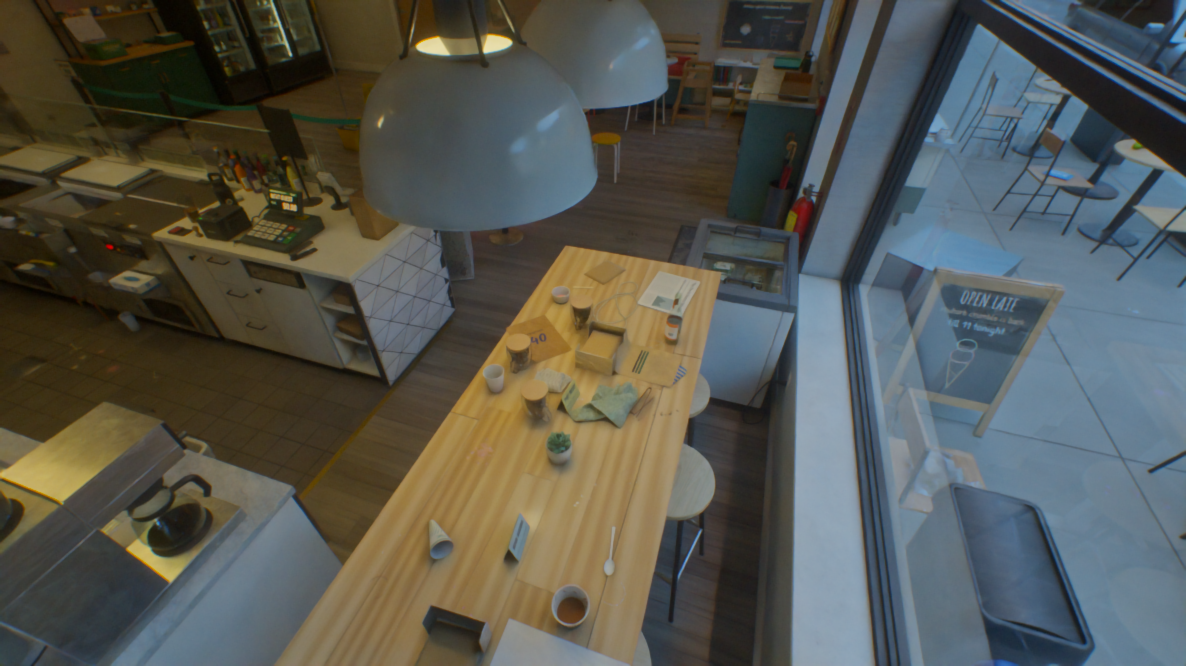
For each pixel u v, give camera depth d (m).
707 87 6.517
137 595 1.282
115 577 1.221
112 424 1.242
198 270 3.013
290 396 3.169
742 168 4.558
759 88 4.406
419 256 3.147
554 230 4.742
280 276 2.777
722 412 3.046
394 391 3.194
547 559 1.313
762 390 2.868
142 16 6.767
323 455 2.830
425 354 3.453
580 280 2.276
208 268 2.963
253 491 1.635
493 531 1.373
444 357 3.429
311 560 1.820
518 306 3.856
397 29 8.466
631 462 1.537
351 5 8.471
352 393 3.184
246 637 1.605
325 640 1.175
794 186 4.663
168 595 1.362
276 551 1.647
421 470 1.521
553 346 1.938
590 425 1.646
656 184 5.493
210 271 2.977
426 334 3.415
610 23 1.521
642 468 1.521
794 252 2.816
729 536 2.454
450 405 3.102
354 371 3.309
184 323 3.504
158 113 6.700
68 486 1.112
